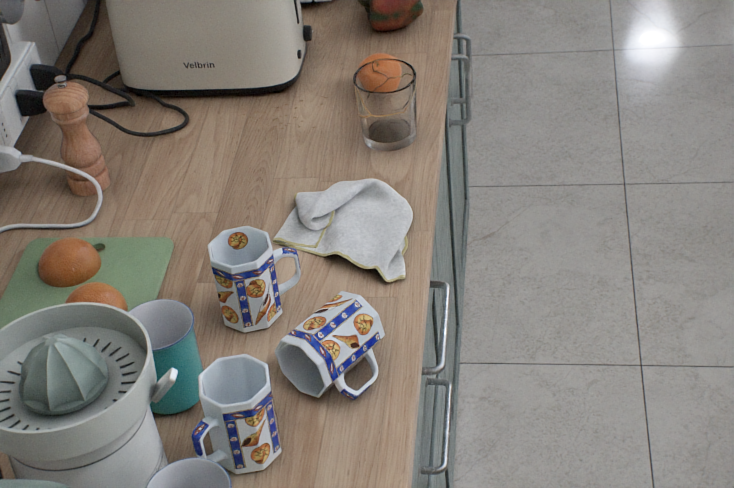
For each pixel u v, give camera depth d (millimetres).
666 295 2709
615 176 3044
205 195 1697
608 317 2675
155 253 1599
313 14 2045
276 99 1862
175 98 1892
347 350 1366
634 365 2562
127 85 1900
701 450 2381
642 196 2975
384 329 1459
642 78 3353
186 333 1331
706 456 2369
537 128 3231
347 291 1517
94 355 1207
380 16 1939
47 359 1163
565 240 2882
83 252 1570
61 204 1714
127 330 1247
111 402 1188
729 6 3579
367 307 1392
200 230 1639
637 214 2926
